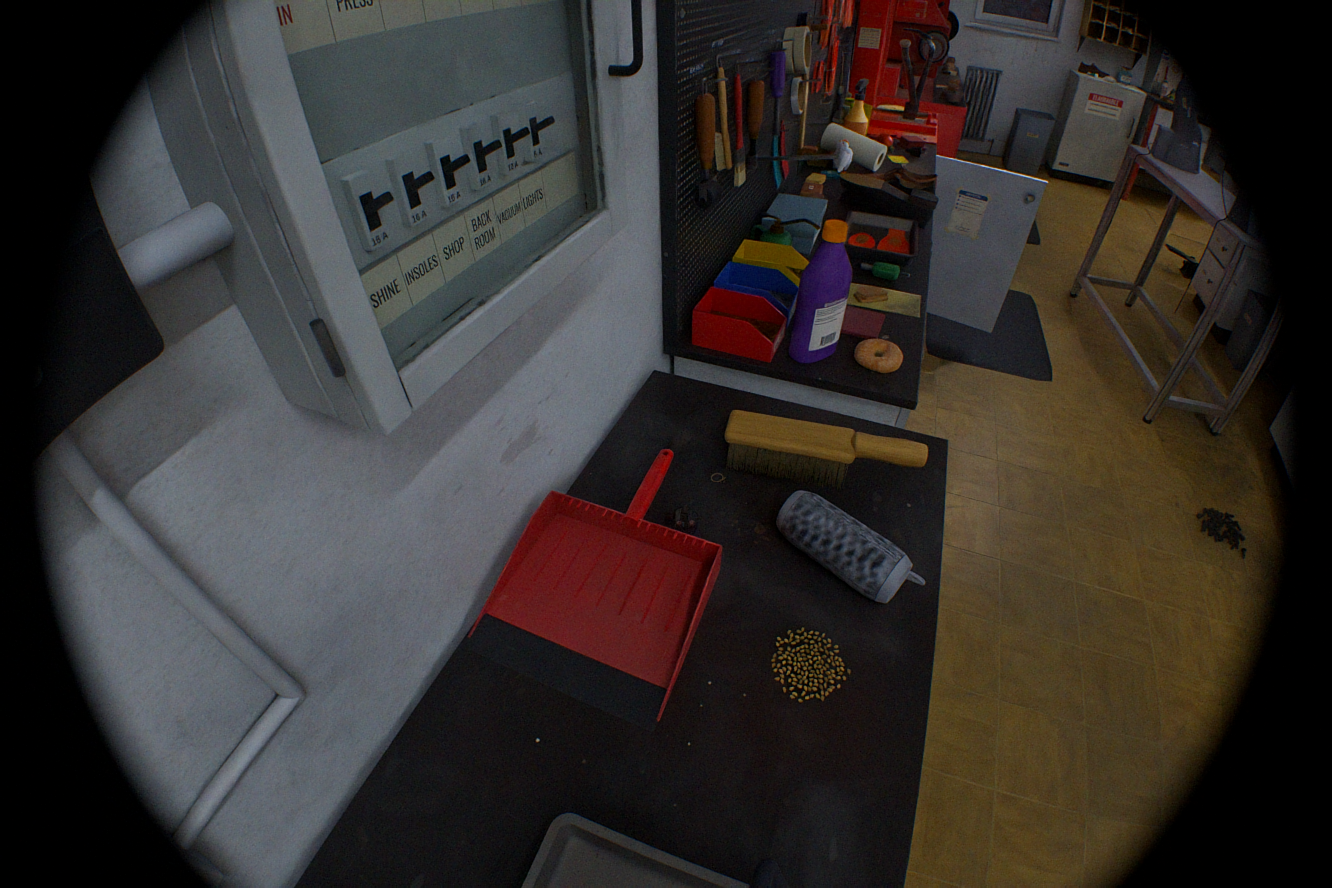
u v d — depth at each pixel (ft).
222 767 1.190
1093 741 4.153
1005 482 6.346
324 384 1.087
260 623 1.274
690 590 2.217
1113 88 12.742
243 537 1.186
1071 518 5.916
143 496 0.949
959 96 9.378
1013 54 14.457
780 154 4.792
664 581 2.250
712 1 2.632
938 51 9.124
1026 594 5.241
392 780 1.702
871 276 4.199
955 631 4.995
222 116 0.720
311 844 1.568
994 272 7.472
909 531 2.424
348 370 1.014
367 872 1.494
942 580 5.406
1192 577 5.238
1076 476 6.382
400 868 1.510
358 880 1.474
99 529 0.870
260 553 1.239
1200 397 7.490
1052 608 5.105
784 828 1.601
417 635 1.901
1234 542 5.486
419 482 1.730
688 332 3.647
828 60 6.029
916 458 2.441
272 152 0.738
